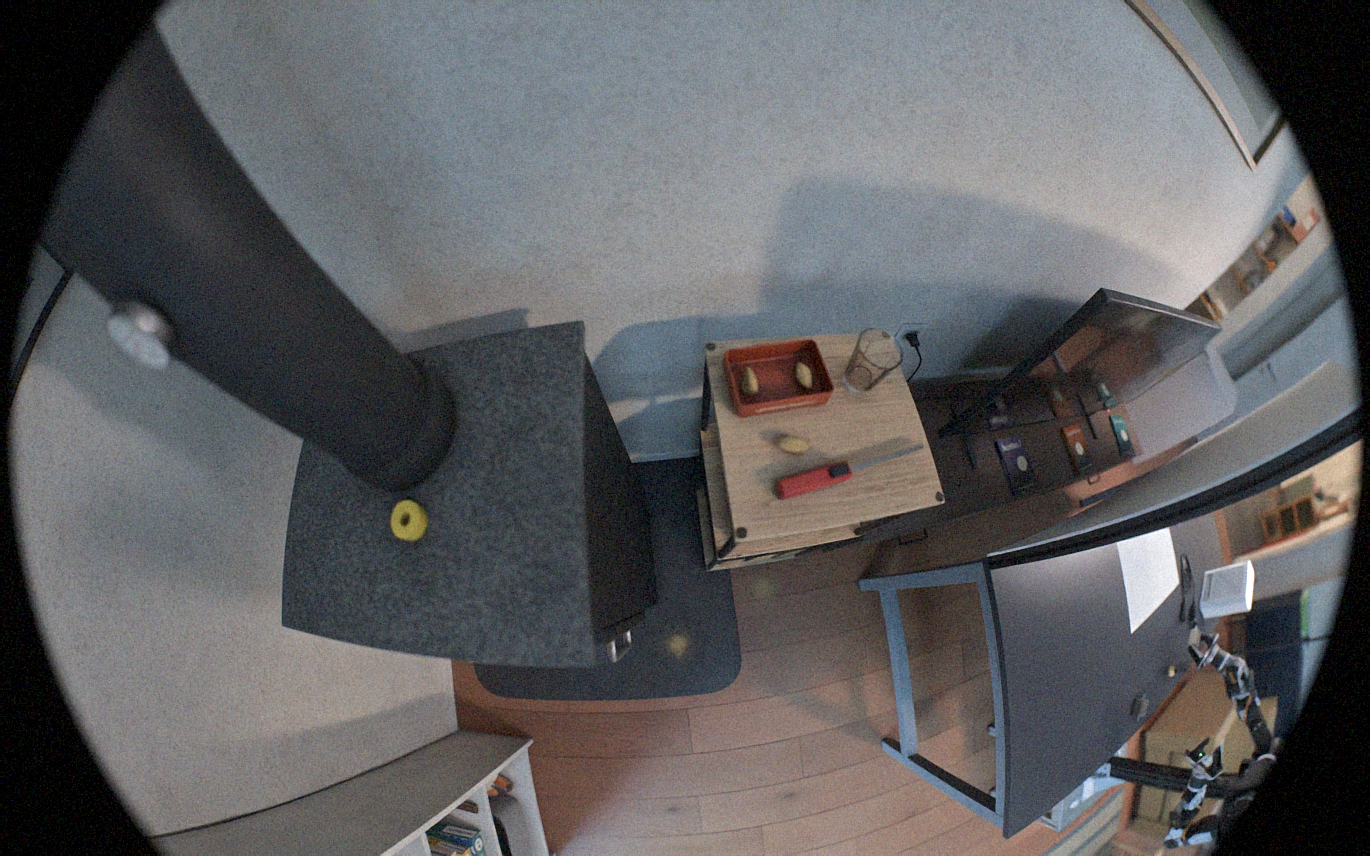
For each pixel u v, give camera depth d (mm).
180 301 100
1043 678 510
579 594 369
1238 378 1016
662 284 680
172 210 68
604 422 682
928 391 1098
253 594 469
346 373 266
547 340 497
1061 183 413
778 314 792
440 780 656
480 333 724
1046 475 969
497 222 495
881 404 576
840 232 587
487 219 485
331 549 375
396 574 369
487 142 372
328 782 439
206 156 77
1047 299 742
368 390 298
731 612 1302
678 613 1303
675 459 1541
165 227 68
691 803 997
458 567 376
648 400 1088
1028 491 951
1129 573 571
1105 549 609
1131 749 727
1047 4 143
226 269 126
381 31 188
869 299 759
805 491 499
